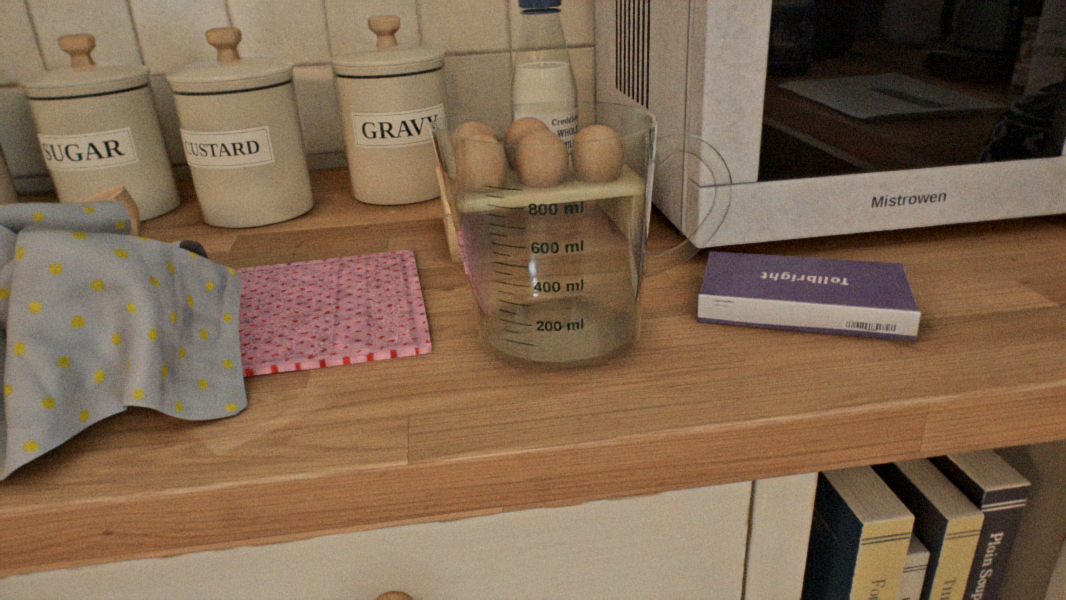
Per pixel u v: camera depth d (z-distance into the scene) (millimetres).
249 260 631
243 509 364
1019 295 500
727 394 408
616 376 431
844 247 593
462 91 891
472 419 398
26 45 808
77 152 697
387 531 431
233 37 679
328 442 385
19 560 359
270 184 700
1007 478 530
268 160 692
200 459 377
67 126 687
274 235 686
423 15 850
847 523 523
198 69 662
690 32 532
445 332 492
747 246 605
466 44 869
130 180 724
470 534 440
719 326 481
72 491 358
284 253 642
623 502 446
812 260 520
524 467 376
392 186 742
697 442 384
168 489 357
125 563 416
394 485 370
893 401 394
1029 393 401
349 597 447
